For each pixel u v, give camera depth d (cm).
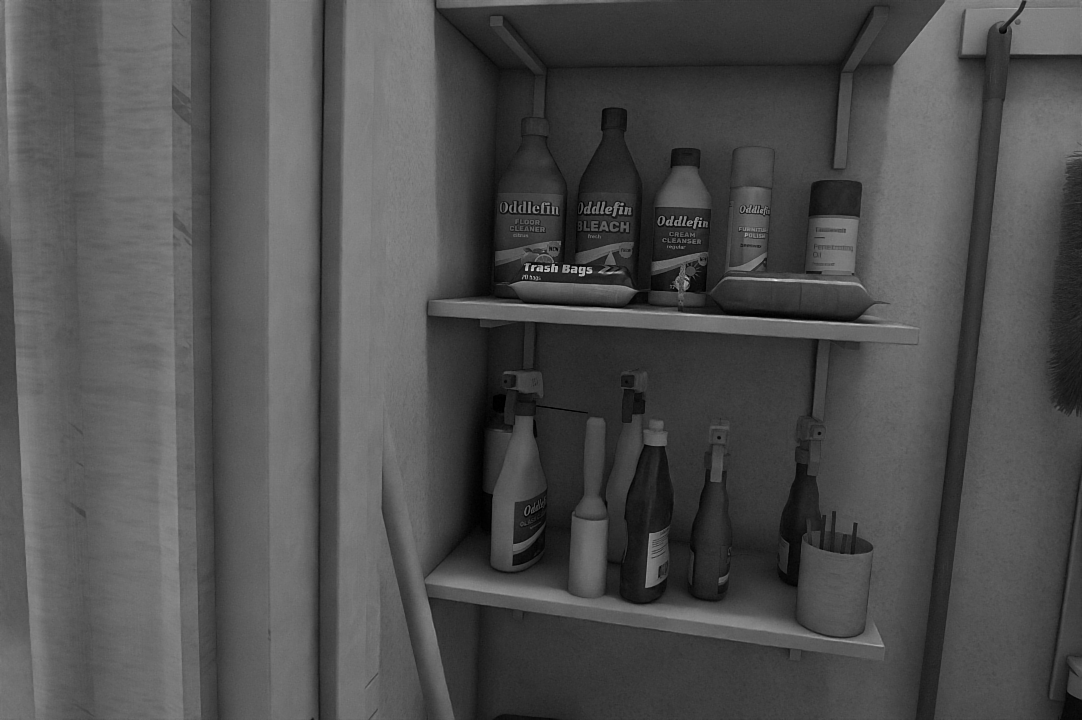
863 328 81.3
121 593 34.3
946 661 109.0
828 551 85.5
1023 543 104.9
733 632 88.2
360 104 36.6
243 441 33.3
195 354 32.1
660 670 118.9
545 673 123.4
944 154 101.7
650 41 96.9
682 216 102.4
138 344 32.6
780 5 81.7
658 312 87.3
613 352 115.0
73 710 34.8
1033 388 102.4
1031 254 100.7
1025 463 103.7
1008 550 105.4
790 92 105.3
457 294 103.3
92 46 31.4
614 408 115.9
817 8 82.0
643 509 91.1
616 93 110.6
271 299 32.5
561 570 102.5
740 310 87.8
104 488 33.8
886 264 105.0
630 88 110.1
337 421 36.9
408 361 88.3
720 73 107.1
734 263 100.6
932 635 104.4
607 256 102.9
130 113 31.5
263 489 33.4
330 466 37.3
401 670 92.8
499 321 97.0
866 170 104.2
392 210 81.1
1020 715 107.5
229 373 33.1
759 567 106.5
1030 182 99.7
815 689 113.7
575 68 111.5
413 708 97.7
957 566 107.2
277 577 34.5
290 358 34.3
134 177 31.8
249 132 31.6
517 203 104.4
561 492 119.3
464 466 111.5
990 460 104.7
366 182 37.8
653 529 91.8
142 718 34.9
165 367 32.1
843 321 85.9
